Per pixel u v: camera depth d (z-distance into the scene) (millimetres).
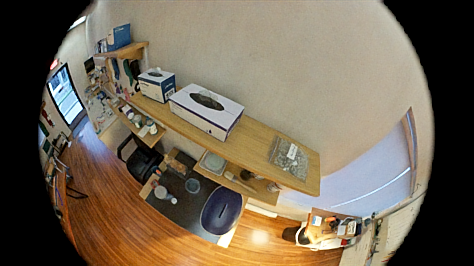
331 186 654
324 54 182
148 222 1039
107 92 1101
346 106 235
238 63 298
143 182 927
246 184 562
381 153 279
